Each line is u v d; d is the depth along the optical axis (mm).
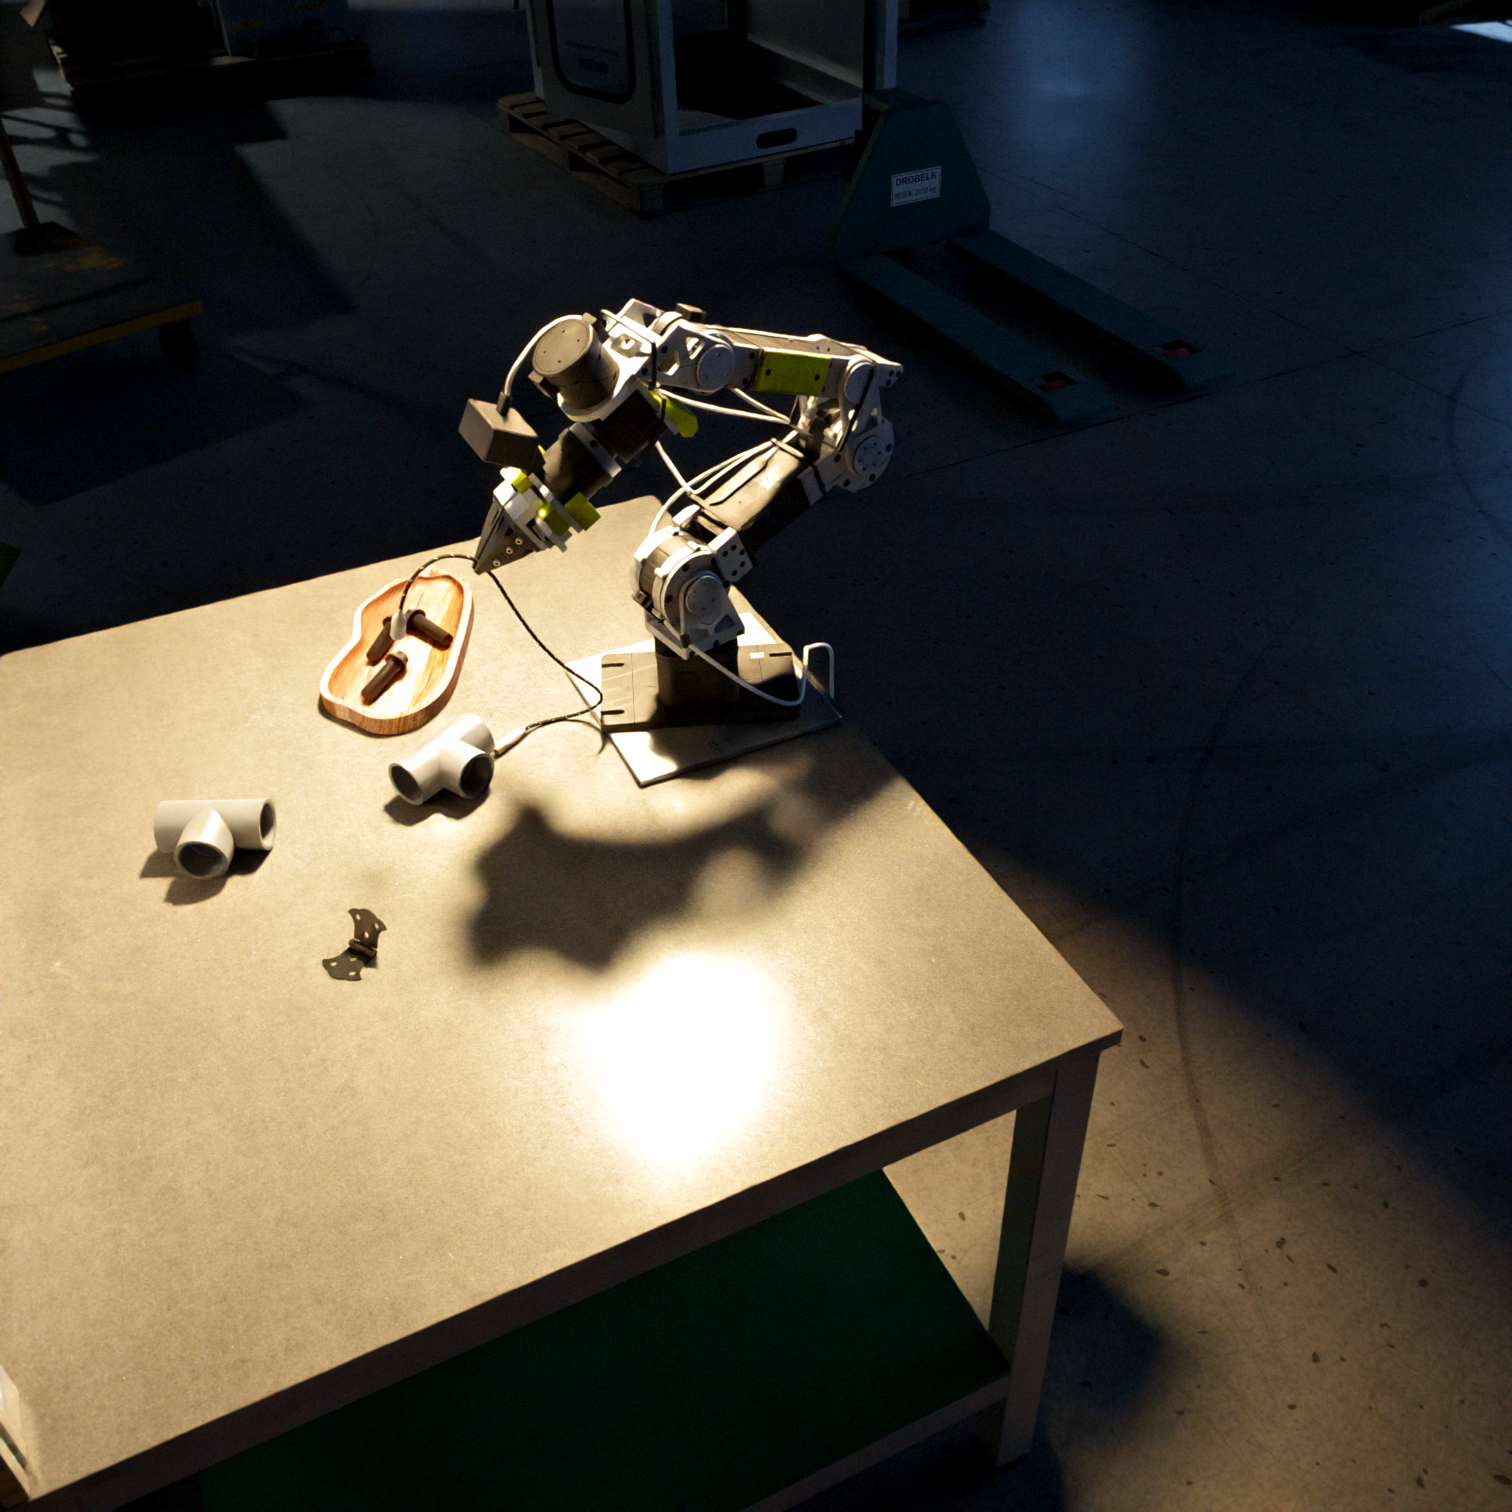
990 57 6422
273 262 4692
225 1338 1023
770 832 1417
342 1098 1181
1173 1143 2014
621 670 1601
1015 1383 1550
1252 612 3021
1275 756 2657
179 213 5066
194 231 4925
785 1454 1460
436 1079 1193
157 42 6451
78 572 3245
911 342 4111
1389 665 2866
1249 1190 1954
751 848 1400
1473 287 4307
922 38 6703
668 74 4724
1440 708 2756
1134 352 3907
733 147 4970
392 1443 1478
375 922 1292
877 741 2717
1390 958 2270
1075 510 3363
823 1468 1461
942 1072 1187
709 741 1516
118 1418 982
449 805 1459
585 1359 1541
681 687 1530
